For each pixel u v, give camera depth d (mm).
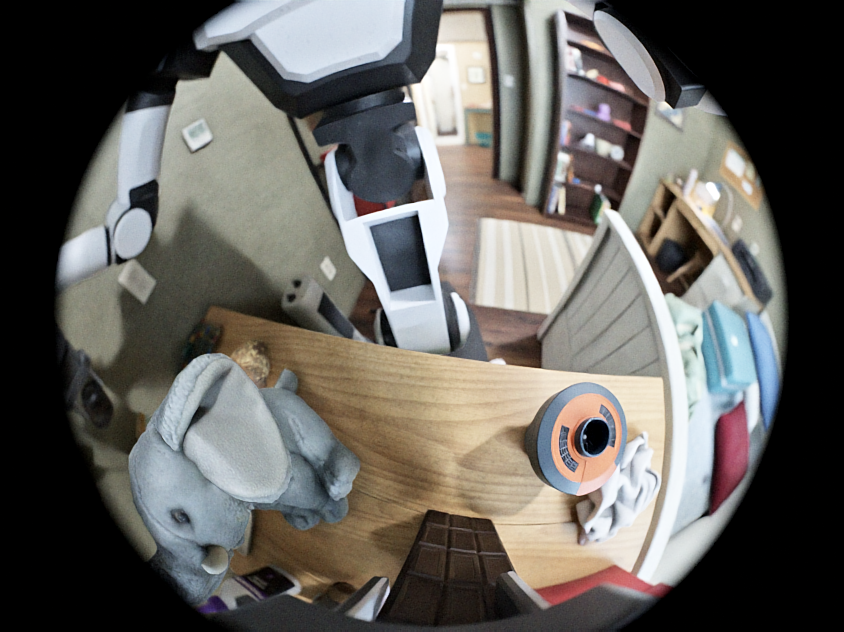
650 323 246
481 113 2392
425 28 60
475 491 168
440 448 200
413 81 131
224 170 346
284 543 134
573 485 92
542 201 1493
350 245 290
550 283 1161
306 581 97
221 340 342
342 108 153
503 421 203
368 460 202
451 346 421
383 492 180
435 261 313
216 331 332
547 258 1268
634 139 571
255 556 106
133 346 166
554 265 1229
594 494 111
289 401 182
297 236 765
